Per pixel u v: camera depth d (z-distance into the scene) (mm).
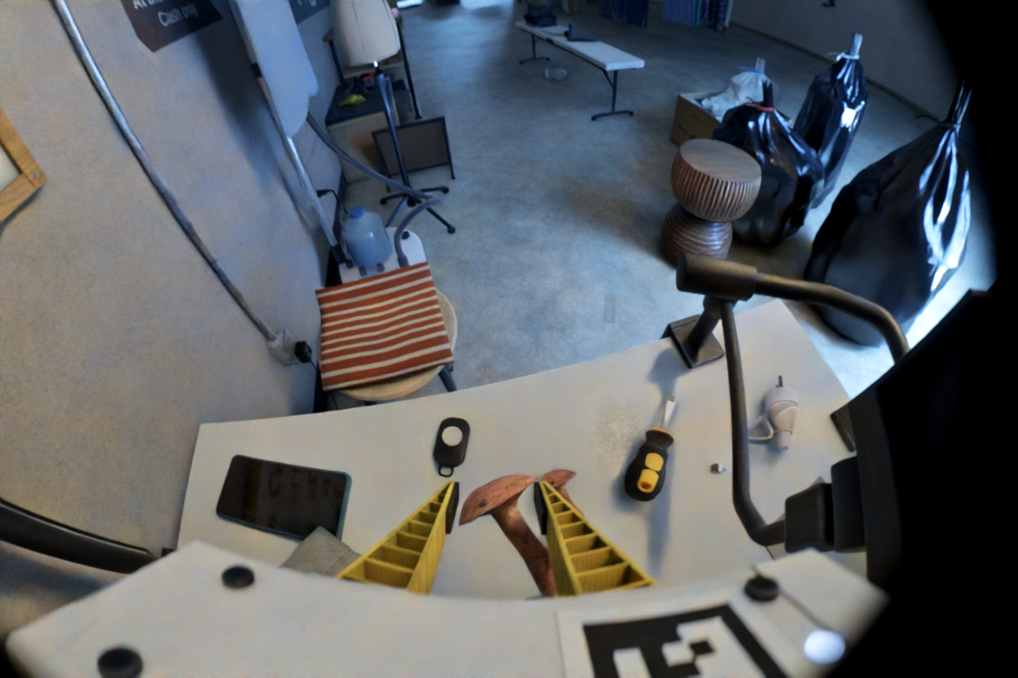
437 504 123
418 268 795
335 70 2564
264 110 1159
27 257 311
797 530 104
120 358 440
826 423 245
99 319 416
